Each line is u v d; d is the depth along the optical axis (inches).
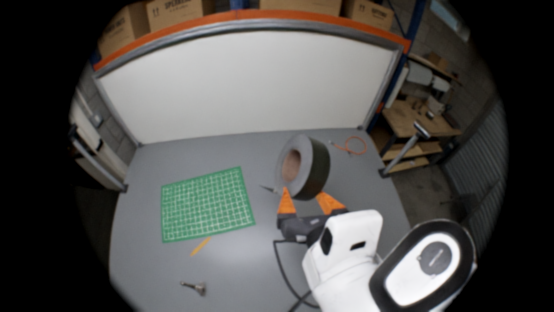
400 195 64.63
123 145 31.36
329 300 4.25
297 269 19.02
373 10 20.52
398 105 51.27
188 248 18.95
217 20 18.40
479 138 43.89
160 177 25.99
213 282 16.33
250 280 17.42
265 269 18.74
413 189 66.76
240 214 23.71
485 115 37.22
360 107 33.32
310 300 15.88
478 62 32.58
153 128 28.00
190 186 25.70
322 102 31.14
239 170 28.81
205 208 23.58
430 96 53.90
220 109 28.65
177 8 15.38
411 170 74.55
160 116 26.19
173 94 23.36
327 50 22.17
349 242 5.28
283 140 34.27
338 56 23.15
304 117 33.87
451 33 28.86
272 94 28.10
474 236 38.89
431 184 68.79
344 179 29.15
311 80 26.72
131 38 14.90
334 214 9.53
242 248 20.42
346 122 36.82
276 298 15.95
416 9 16.57
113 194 49.95
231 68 22.53
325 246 5.69
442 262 2.42
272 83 26.23
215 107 28.03
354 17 22.48
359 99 31.40
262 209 24.69
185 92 23.82
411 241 3.84
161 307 10.85
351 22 21.20
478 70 34.77
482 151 42.11
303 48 21.62
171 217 21.48
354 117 35.74
